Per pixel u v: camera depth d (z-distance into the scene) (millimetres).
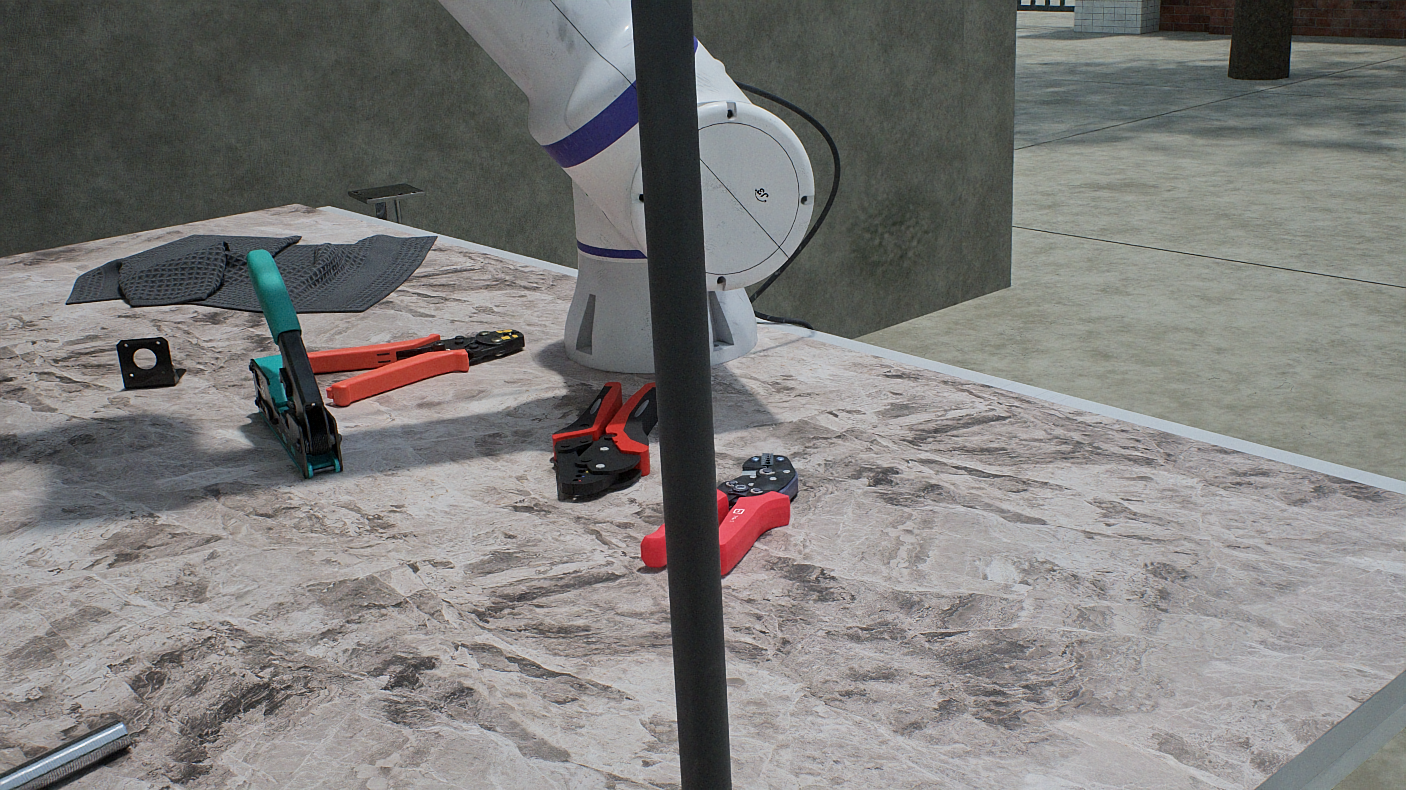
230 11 2599
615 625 921
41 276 1942
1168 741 766
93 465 1245
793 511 1076
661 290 445
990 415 1249
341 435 1285
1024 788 733
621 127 1152
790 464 1120
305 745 805
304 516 1115
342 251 1881
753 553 1011
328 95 2759
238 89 2639
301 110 2729
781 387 1348
